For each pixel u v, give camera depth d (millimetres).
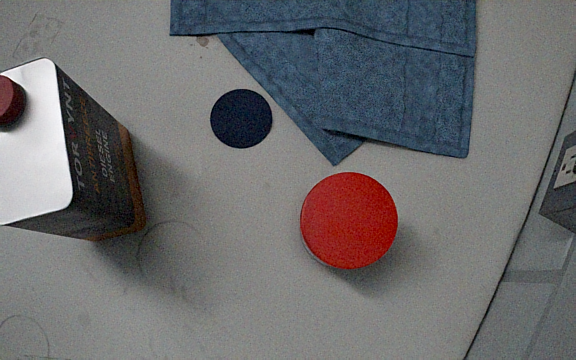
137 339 506
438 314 512
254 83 545
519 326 432
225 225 524
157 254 519
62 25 555
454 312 512
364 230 428
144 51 550
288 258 520
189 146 535
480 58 552
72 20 556
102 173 411
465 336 509
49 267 516
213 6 544
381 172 533
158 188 529
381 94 524
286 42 548
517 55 554
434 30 548
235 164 533
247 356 505
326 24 527
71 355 502
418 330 510
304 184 530
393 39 544
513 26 559
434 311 513
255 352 506
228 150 535
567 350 333
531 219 521
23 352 502
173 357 504
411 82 539
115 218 433
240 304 513
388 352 506
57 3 559
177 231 522
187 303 512
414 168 534
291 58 545
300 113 537
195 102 542
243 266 518
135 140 536
